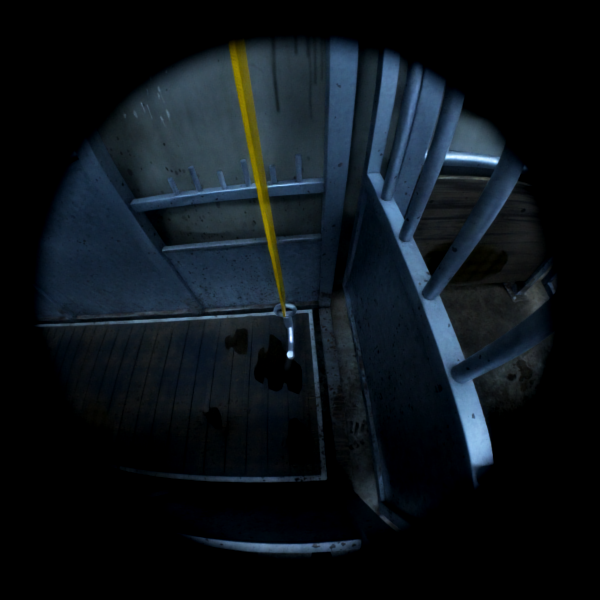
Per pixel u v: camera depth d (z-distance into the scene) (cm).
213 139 66.4
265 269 98.2
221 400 92.0
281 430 84.9
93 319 124.7
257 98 57.8
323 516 57.3
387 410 63.8
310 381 94.3
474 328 112.8
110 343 108.8
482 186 66.4
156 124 60.6
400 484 53.3
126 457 79.8
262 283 106.5
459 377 30.9
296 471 76.9
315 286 110.2
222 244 84.8
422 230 82.5
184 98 55.8
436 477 36.6
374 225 66.1
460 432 29.0
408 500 47.6
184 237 98.7
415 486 44.7
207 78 52.3
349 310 103.2
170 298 113.7
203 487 83.0
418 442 44.7
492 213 24.0
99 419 87.9
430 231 82.9
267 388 93.5
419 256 45.6
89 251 83.2
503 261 98.2
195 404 91.5
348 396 100.0
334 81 43.5
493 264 99.8
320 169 76.5
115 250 84.1
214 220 92.2
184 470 78.0
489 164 58.7
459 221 78.8
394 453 58.2
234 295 113.8
